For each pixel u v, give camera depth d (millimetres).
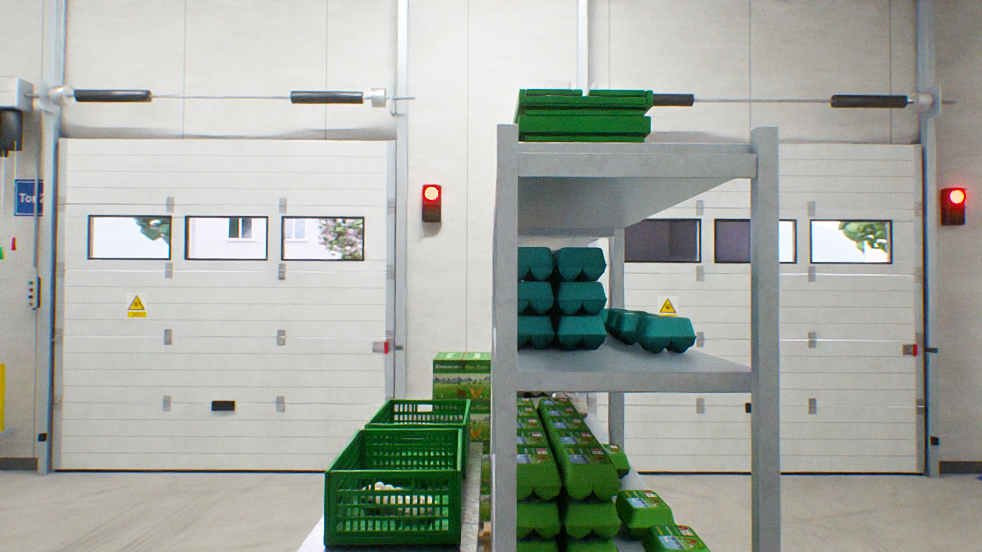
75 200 5391
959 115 5561
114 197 5394
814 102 5288
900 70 5566
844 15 5574
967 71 5570
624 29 5559
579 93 1516
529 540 1231
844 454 5386
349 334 5381
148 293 5378
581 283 1382
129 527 4161
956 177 5549
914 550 3863
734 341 5401
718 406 5388
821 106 5555
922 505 4671
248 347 5373
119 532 4076
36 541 3925
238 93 5525
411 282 5499
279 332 5370
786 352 5401
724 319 5404
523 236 2264
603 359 1210
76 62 5522
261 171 5406
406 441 2670
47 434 5303
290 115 5524
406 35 5395
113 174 5398
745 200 5427
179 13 5537
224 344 5373
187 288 5381
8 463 5439
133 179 5398
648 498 1481
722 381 1035
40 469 5296
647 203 1533
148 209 5393
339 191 5407
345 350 5378
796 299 5412
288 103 5526
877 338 5409
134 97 5214
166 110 5518
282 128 5521
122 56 5525
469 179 5521
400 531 1987
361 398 5370
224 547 3851
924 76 5459
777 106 5553
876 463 5386
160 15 5535
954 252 5535
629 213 1740
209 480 5177
